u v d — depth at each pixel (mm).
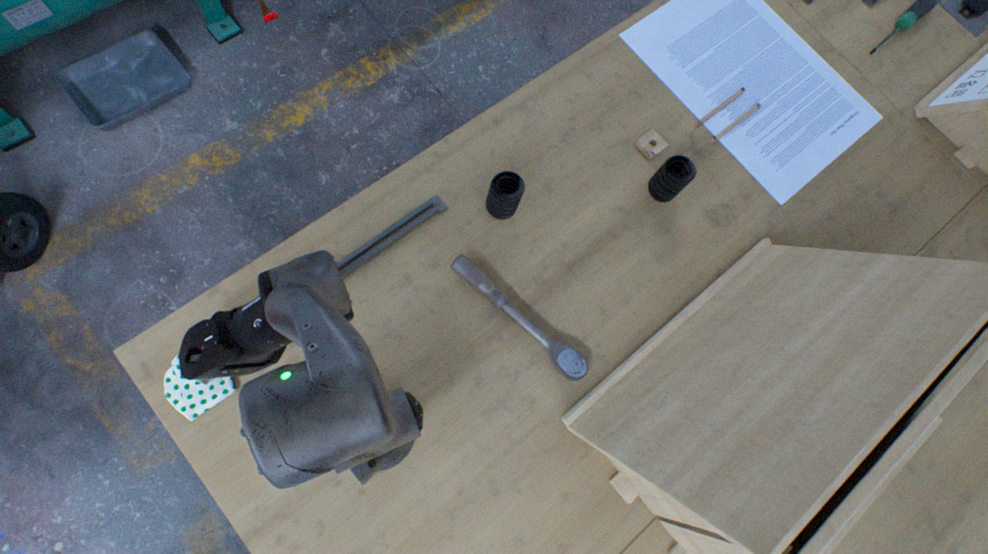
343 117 1783
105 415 1452
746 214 936
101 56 1697
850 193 974
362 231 843
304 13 1875
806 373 647
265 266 809
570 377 798
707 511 563
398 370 791
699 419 669
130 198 1622
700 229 917
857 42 1076
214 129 1715
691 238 910
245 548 1405
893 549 807
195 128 1709
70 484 1398
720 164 959
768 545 504
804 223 945
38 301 1511
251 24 1837
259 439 294
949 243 970
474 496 755
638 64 998
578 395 813
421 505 744
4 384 1444
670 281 884
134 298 1543
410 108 1823
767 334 733
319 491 733
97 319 1516
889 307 668
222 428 741
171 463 1438
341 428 304
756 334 744
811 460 552
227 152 1699
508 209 848
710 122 980
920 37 1099
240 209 1653
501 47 1936
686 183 867
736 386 684
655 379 770
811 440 571
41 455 1409
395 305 817
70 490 1395
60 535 1365
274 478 301
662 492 613
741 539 521
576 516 765
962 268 663
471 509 750
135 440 1443
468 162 899
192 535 1399
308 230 833
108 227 1590
